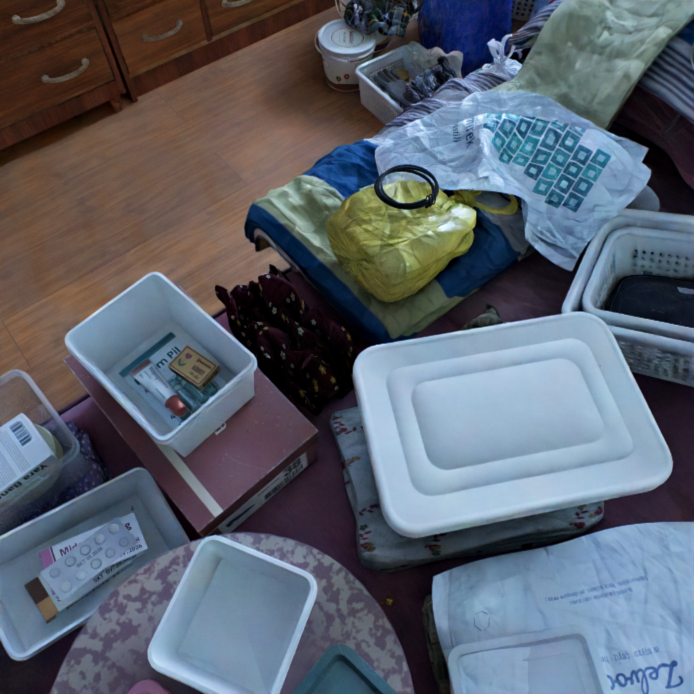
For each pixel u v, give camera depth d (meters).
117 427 0.721
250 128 1.967
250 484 0.687
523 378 0.638
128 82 1.961
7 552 0.652
